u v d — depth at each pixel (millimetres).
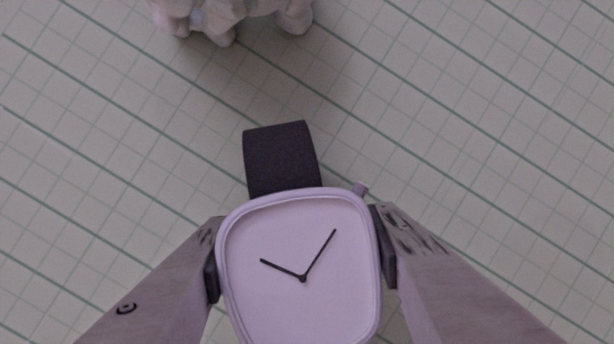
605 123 152
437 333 62
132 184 141
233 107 143
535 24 150
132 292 82
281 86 144
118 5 141
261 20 144
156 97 142
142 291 82
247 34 144
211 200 143
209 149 143
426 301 70
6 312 138
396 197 147
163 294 80
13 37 139
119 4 141
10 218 138
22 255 138
